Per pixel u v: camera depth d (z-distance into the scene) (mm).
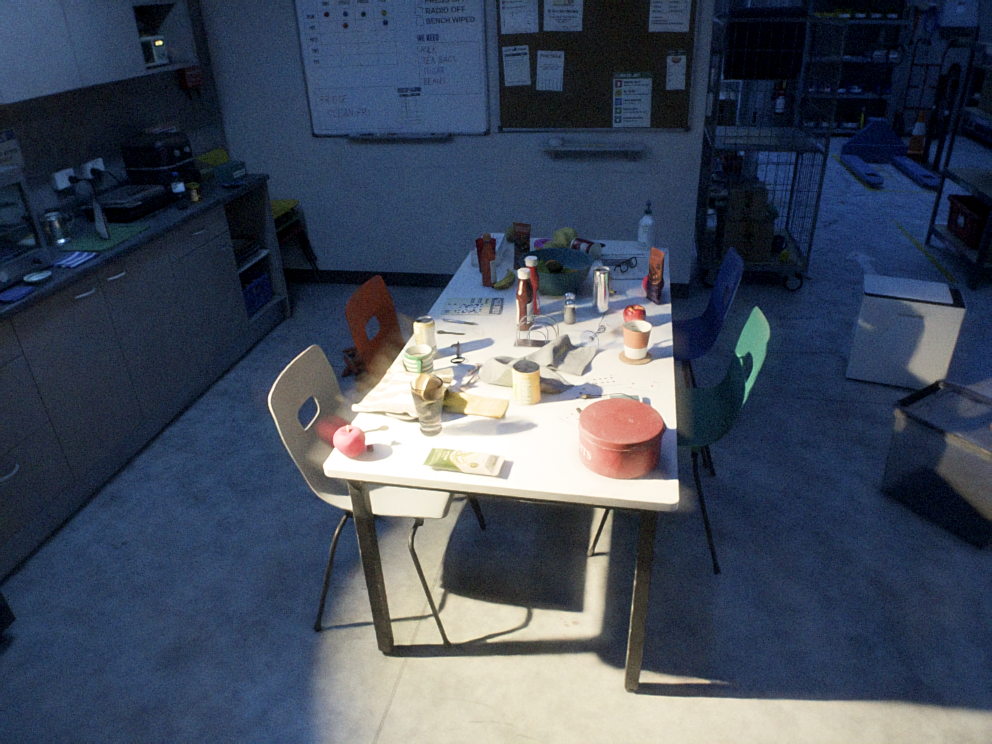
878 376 3287
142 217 3202
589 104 3868
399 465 1684
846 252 4931
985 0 7871
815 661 1970
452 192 4305
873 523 2464
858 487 2645
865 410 3116
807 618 2109
